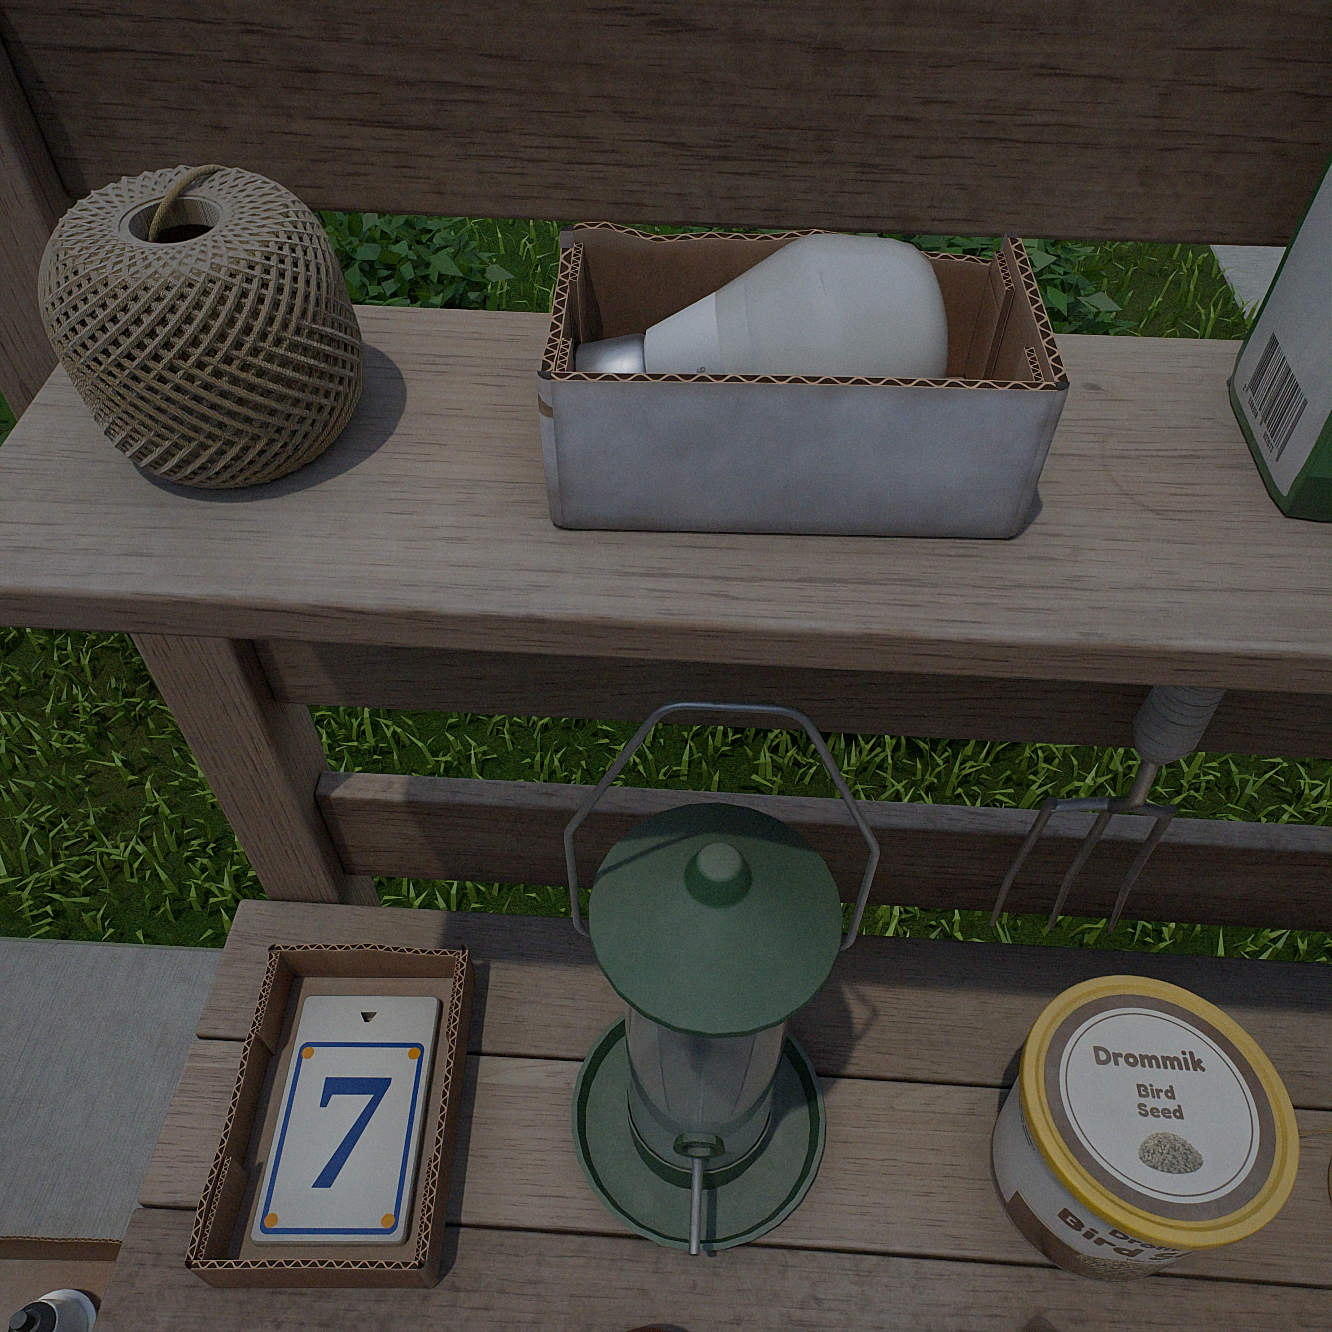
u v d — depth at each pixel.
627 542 0.310
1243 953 1.600
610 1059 0.617
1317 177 0.336
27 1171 1.433
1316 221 0.305
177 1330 0.536
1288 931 1.602
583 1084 0.600
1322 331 0.298
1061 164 0.337
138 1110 1.482
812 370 0.289
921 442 0.286
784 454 0.290
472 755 1.795
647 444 0.288
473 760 1.793
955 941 0.669
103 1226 1.392
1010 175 0.341
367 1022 0.621
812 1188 0.579
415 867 0.677
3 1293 1.342
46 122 0.346
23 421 0.341
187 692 0.534
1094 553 0.308
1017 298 0.308
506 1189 0.577
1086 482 0.328
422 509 0.318
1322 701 0.514
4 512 0.315
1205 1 0.303
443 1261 0.556
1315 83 0.317
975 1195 0.578
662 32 0.316
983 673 0.300
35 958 1.618
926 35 0.313
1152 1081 0.507
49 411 0.344
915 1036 0.631
